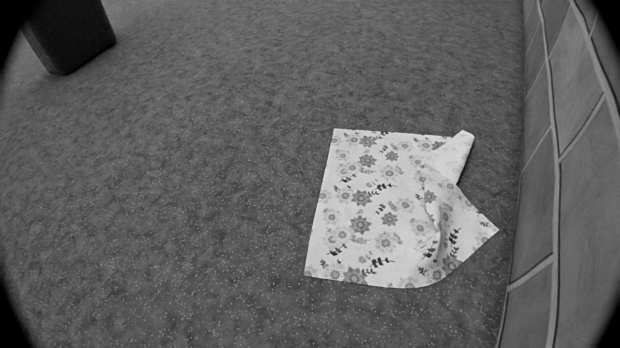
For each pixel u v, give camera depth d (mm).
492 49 949
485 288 458
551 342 265
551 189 414
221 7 1397
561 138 432
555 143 452
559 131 448
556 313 280
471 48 958
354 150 682
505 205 555
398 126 725
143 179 676
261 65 972
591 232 270
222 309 472
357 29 1098
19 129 890
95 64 1134
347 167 650
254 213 591
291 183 634
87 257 549
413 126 721
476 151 653
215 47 1096
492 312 433
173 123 806
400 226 545
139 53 1143
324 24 1150
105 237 578
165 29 1285
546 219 397
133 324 461
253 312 466
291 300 475
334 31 1100
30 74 1199
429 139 686
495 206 556
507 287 450
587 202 298
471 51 945
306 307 466
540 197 447
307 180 636
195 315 468
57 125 869
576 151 365
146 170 695
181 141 753
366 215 566
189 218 595
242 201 612
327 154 682
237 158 696
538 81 662
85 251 558
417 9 1200
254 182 644
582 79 399
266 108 815
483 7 1199
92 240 575
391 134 707
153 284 507
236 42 1107
